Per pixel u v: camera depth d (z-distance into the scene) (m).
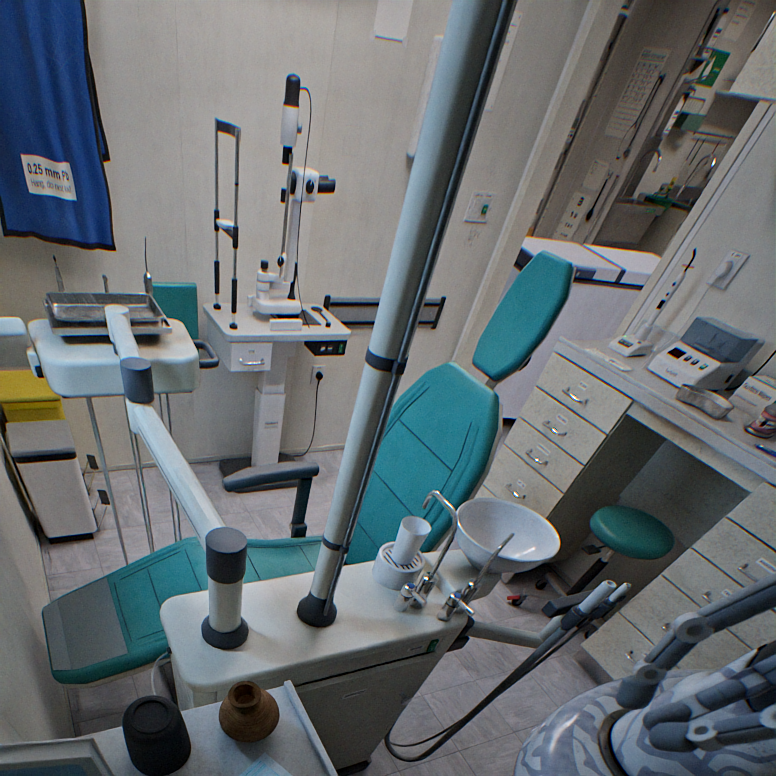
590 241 3.947
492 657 1.964
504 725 1.764
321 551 0.742
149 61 1.424
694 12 3.056
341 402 2.592
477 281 2.307
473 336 2.469
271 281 1.817
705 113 3.888
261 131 1.627
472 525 0.982
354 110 1.664
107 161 1.523
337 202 1.861
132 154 1.567
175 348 1.067
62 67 1.326
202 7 1.378
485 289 2.296
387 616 0.898
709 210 1.499
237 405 2.401
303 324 1.935
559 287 0.901
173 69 1.452
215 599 0.724
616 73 3.472
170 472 0.753
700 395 1.406
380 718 1.185
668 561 1.875
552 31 1.675
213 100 1.531
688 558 1.477
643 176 4.120
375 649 0.860
